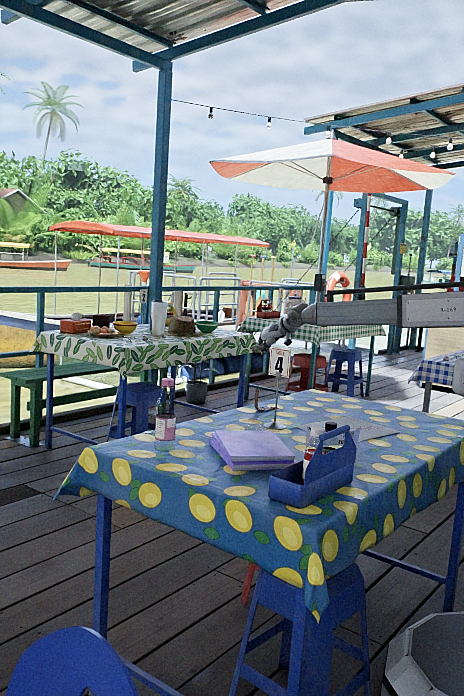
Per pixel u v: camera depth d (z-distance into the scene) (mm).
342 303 1949
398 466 1713
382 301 1844
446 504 3458
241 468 1583
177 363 3741
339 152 4752
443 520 3244
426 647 1727
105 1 4146
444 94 6255
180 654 2027
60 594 2324
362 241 7826
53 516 2977
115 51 4410
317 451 1386
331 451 1443
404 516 1664
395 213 8717
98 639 791
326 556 1319
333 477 1468
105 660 767
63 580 2426
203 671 1951
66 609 2232
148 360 3548
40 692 839
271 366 2012
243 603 2330
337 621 1596
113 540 2777
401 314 1790
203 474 1550
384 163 4818
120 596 2338
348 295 7710
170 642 2085
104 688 751
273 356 2005
